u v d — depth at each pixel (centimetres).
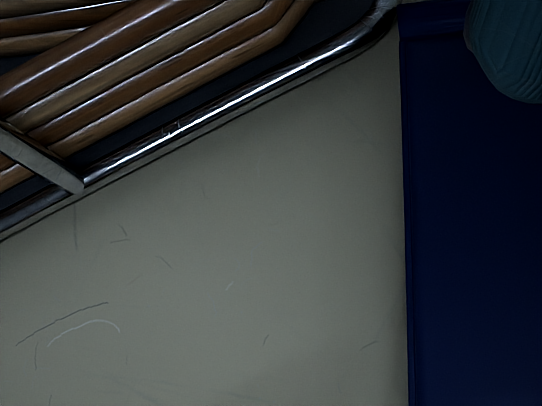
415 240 19.1
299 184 22.9
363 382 20.8
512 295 18.0
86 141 23.3
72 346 23.7
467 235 18.7
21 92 20.3
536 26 7.2
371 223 21.9
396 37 23.3
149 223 24.0
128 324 23.3
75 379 23.3
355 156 22.6
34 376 23.8
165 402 22.3
